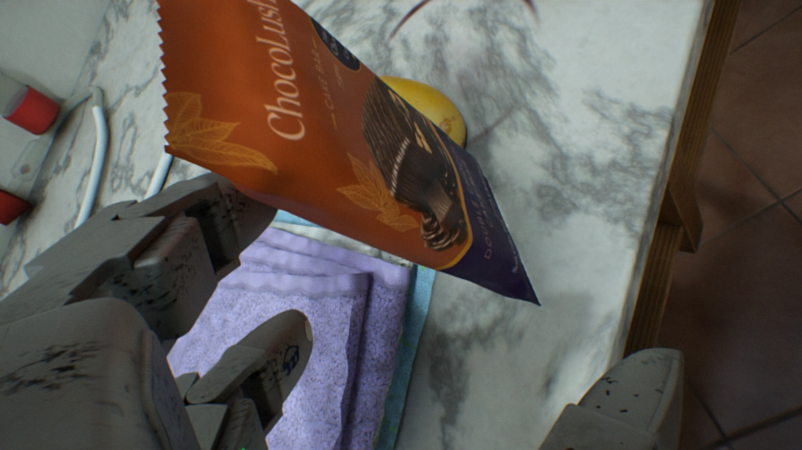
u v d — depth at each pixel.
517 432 0.241
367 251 0.282
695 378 0.951
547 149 0.272
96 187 0.519
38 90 0.614
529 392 0.243
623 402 0.091
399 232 0.160
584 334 0.237
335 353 0.253
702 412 0.931
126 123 0.538
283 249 0.314
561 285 0.249
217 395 0.149
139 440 0.066
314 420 0.253
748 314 0.935
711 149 1.043
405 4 0.362
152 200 0.135
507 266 0.214
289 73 0.132
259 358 0.162
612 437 0.083
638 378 0.096
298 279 0.289
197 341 0.321
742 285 0.952
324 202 0.133
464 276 0.208
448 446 0.257
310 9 0.420
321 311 0.271
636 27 0.265
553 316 0.246
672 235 0.862
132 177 0.500
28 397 0.065
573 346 0.238
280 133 0.120
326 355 0.260
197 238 0.125
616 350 0.238
